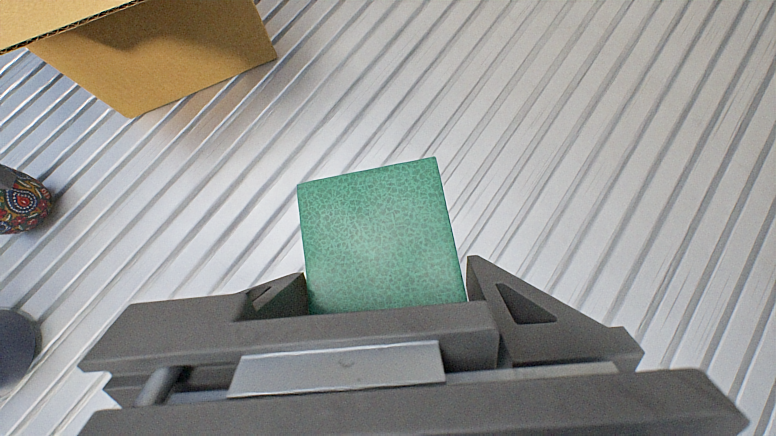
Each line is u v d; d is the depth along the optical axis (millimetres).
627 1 430
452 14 413
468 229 340
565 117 373
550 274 327
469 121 373
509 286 100
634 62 391
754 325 313
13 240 350
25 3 200
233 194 354
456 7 415
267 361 61
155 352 63
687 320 319
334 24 411
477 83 393
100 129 376
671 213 342
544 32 405
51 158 367
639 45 397
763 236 339
